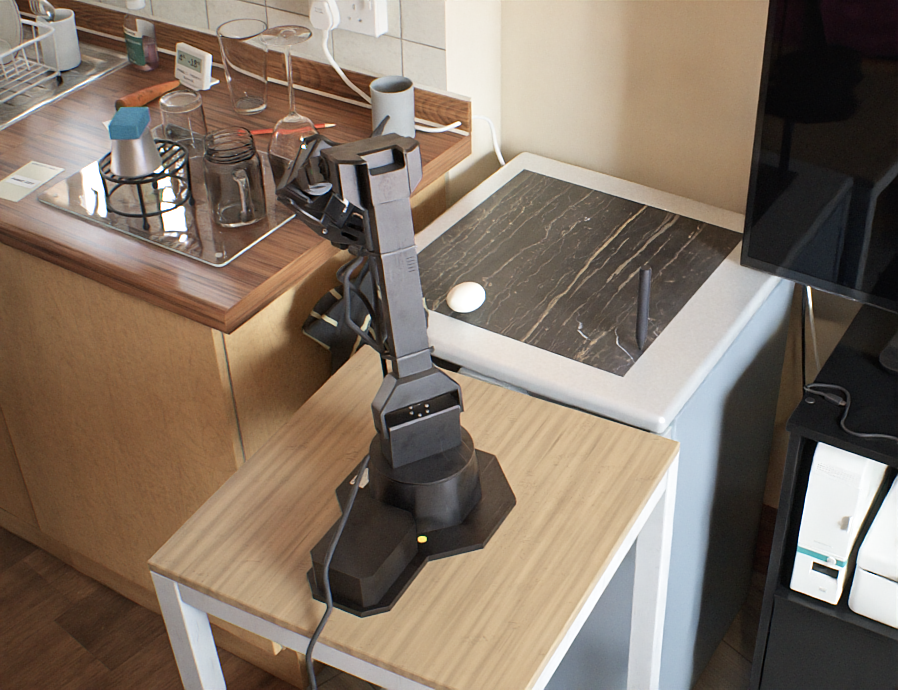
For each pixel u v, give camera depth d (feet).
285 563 4.662
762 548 8.436
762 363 6.756
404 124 6.787
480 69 7.200
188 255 5.785
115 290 5.874
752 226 6.346
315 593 4.518
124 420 6.437
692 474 6.155
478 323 5.934
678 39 6.813
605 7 6.897
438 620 4.508
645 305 5.693
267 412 6.278
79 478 6.995
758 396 6.894
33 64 7.293
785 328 6.991
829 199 6.080
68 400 6.602
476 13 6.965
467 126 6.958
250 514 4.853
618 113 7.223
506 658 4.394
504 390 5.613
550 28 7.117
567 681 6.746
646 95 7.082
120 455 6.642
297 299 6.237
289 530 4.804
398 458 4.736
